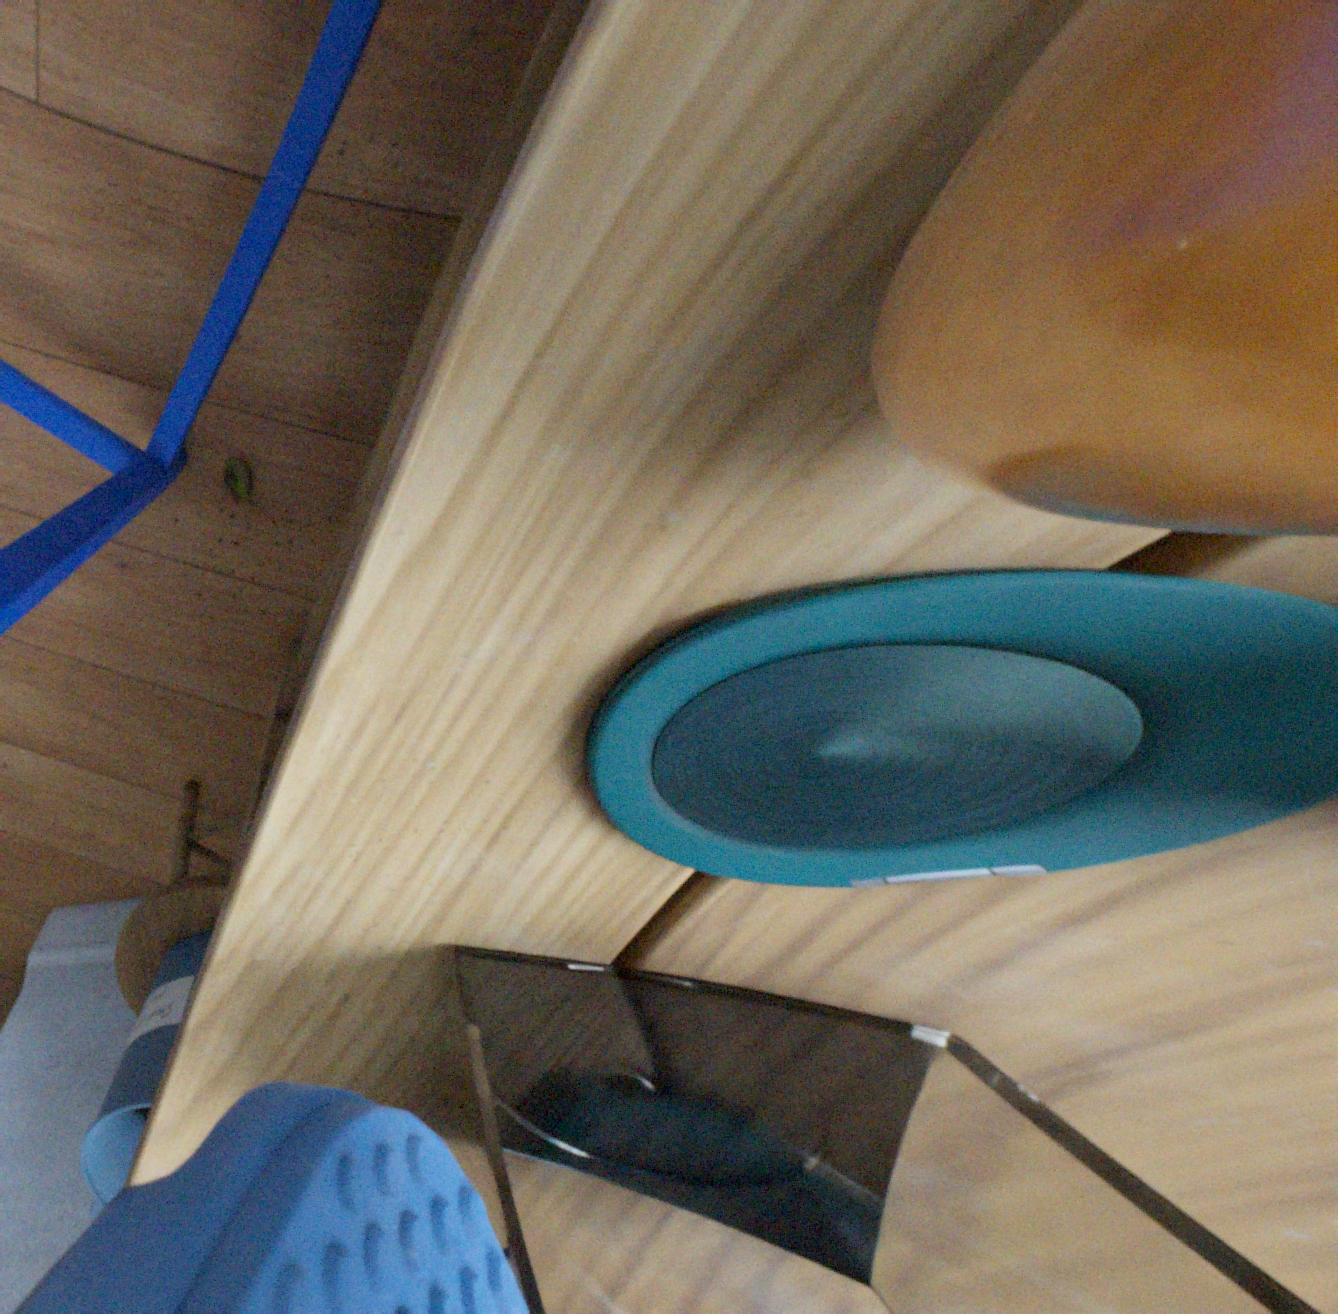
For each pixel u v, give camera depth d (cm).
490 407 13.2
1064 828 14.3
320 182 78.9
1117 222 8.0
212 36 77.0
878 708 13.9
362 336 83.7
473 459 13.7
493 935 18.8
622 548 13.8
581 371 12.8
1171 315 7.9
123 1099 63.2
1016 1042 17.0
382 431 66.9
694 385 12.6
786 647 13.6
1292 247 7.6
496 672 15.4
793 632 13.4
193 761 117.1
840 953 16.8
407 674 15.9
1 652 116.0
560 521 13.8
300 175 67.9
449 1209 5.4
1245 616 12.8
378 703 16.4
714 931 17.2
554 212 12.0
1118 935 15.7
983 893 15.7
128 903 134.8
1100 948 15.8
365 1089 22.8
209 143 79.8
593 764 15.3
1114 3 8.6
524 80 56.5
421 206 78.0
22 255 88.4
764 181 11.7
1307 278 7.6
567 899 17.7
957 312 8.8
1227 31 7.8
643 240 12.0
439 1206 5.4
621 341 12.5
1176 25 8.1
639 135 11.7
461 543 14.4
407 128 76.2
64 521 59.7
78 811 128.5
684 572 13.8
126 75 79.5
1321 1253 17.7
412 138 76.3
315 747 17.4
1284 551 13.0
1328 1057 16.1
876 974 16.9
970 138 11.5
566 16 55.4
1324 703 13.2
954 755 14.0
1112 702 13.5
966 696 13.6
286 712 83.7
